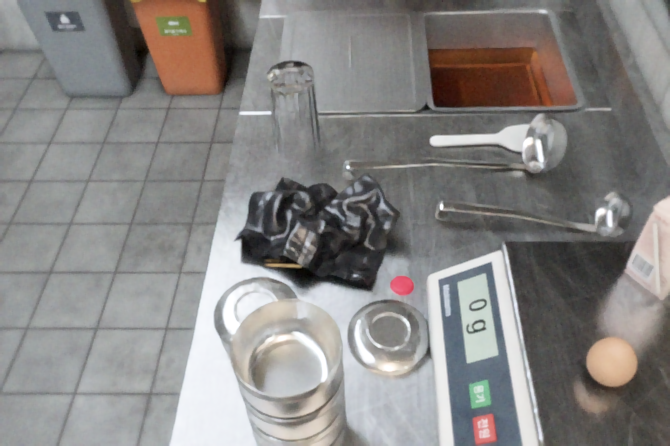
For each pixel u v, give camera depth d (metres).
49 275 1.987
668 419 0.614
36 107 2.549
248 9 2.627
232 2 2.607
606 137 1.043
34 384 1.742
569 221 0.916
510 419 0.649
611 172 0.990
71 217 2.146
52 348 1.813
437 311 0.781
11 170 2.310
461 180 0.991
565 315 0.694
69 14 2.293
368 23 1.284
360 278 0.855
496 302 0.739
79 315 1.884
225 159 2.308
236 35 2.718
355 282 0.870
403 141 1.056
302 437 0.613
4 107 2.555
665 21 0.945
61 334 1.843
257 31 1.293
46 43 2.392
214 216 2.125
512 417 0.649
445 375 0.722
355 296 0.855
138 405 1.688
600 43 1.140
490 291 0.753
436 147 1.044
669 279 0.678
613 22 1.117
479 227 0.927
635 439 0.603
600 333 0.678
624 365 0.603
